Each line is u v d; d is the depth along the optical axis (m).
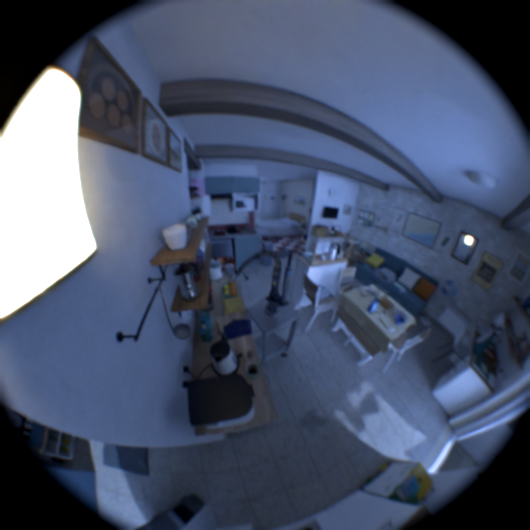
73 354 0.108
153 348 0.416
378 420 0.859
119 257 0.313
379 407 0.987
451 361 1.098
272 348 1.807
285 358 1.681
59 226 0.069
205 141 1.338
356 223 3.962
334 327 2.033
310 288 1.781
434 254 1.928
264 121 0.924
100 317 0.209
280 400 1.223
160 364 0.427
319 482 0.439
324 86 0.400
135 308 0.366
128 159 0.298
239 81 0.402
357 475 0.409
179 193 0.965
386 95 0.300
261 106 0.526
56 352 0.073
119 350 0.244
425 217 1.980
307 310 2.455
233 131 1.129
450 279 1.611
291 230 5.668
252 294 2.785
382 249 3.154
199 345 0.909
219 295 1.401
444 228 1.628
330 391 1.276
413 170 1.007
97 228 0.219
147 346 0.381
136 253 0.410
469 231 1.128
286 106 0.541
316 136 1.138
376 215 3.240
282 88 0.473
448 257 1.630
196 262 0.828
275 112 0.586
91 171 0.162
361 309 1.464
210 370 0.763
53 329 0.081
